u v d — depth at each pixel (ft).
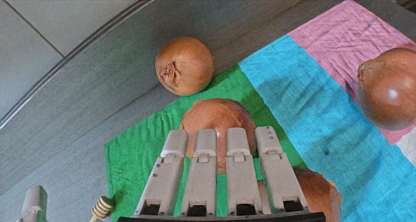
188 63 0.878
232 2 1.017
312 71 0.865
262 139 0.483
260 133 0.507
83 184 1.059
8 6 0.732
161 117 1.071
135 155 1.013
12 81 0.951
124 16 0.922
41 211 0.348
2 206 1.302
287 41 1.001
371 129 0.650
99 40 0.936
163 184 0.364
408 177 0.520
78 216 0.960
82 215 0.954
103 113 1.215
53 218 1.021
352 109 0.716
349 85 0.765
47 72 1.004
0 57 0.849
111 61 1.025
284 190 0.330
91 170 1.087
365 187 0.571
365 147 0.632
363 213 0.535
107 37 0.940
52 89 1.003
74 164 1.170
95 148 1.161
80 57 0.954
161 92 1.170
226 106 0.663
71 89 1.045
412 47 0.709
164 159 0.444
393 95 0.474
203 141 0.491
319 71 0.851
